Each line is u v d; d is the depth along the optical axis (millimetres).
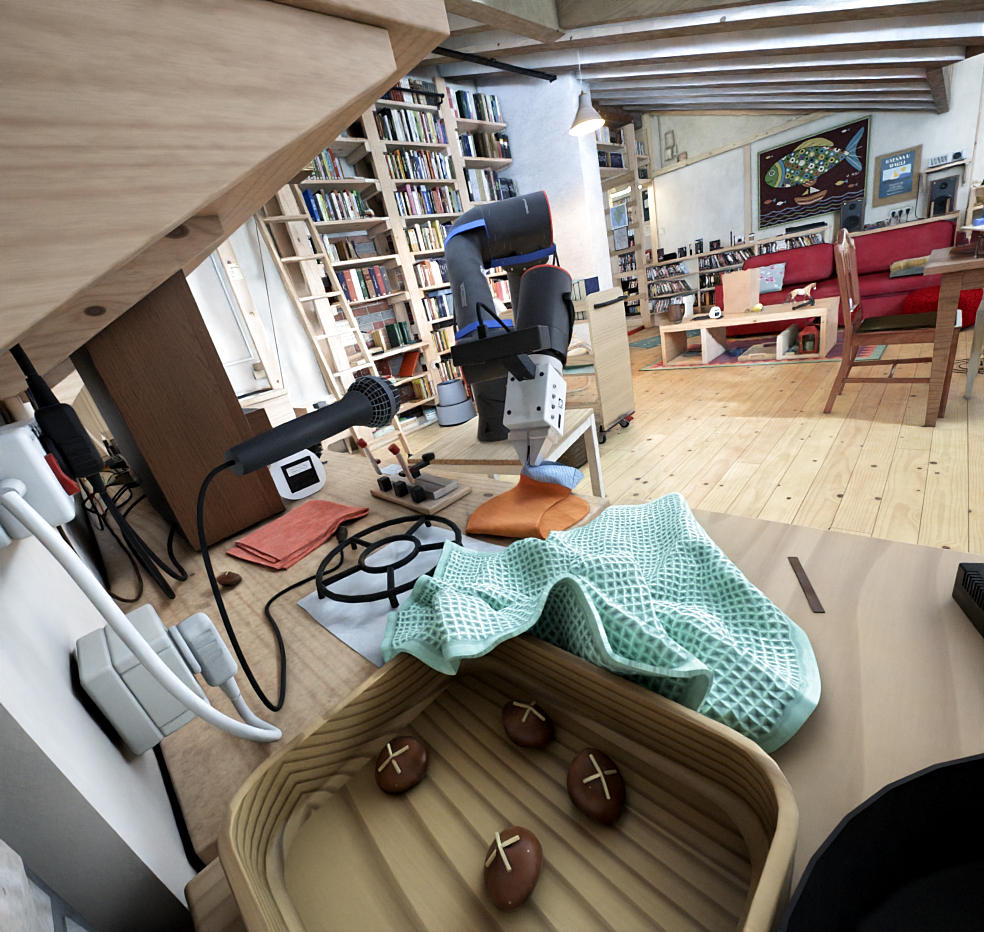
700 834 182
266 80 261
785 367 3508
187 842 289
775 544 351
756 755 170
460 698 274
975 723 200
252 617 494
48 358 519
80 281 215
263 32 256
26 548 336
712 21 2285
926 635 247
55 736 192
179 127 235
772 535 362
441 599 271
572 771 203
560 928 164
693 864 173
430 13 321
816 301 3701
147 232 231
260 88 259
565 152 4346
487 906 175
